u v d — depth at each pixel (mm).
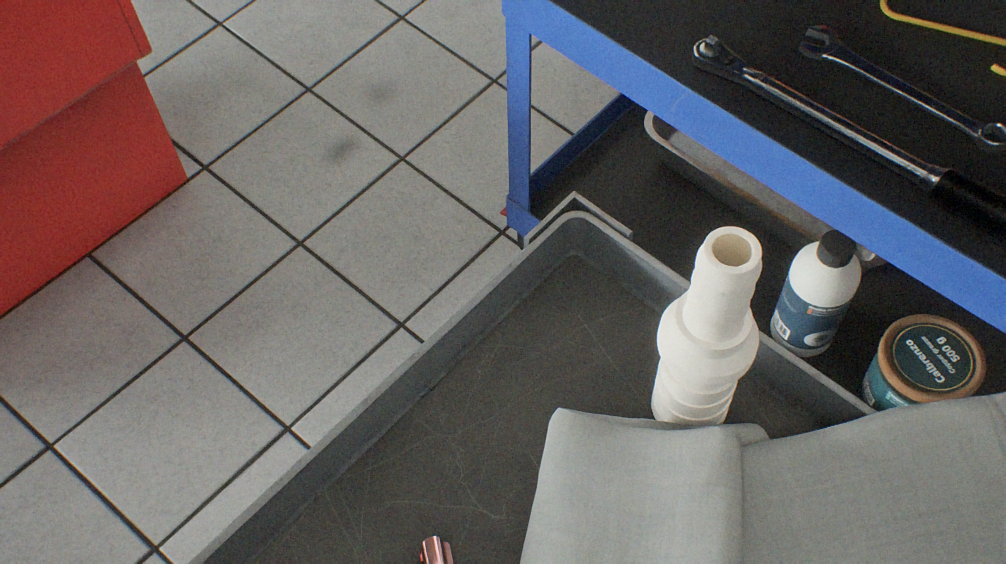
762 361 495
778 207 1414
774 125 1024
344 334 1483
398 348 1471
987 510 443
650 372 509
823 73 1056
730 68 1040
